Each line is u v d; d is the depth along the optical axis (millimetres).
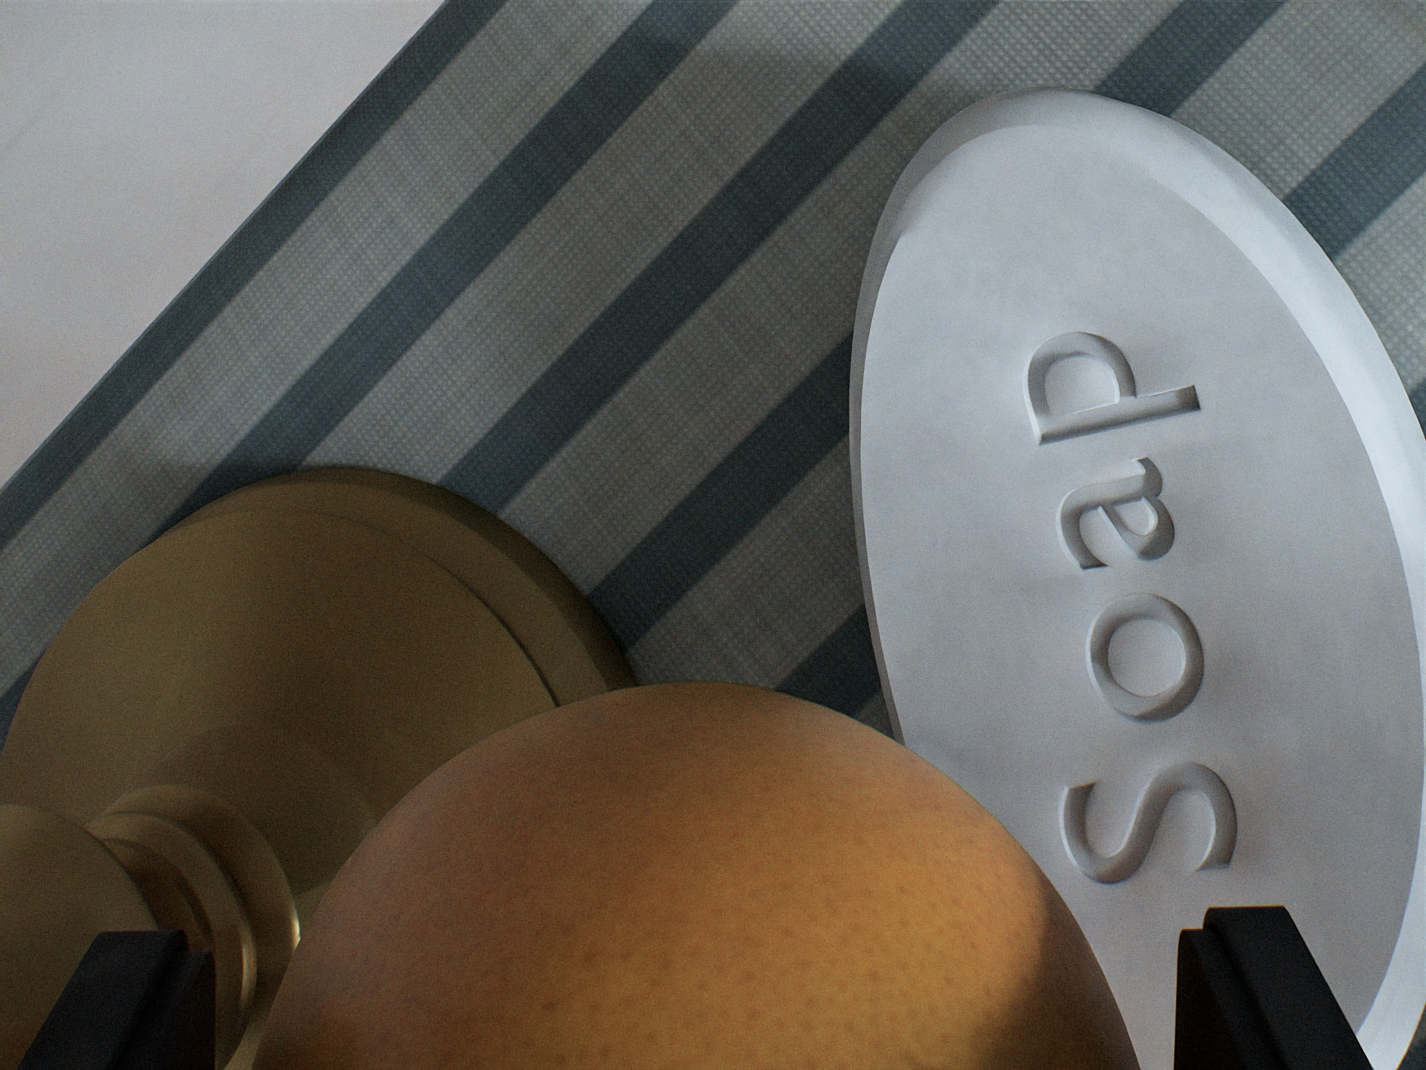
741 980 121
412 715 216
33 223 573
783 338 222
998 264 184
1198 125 209
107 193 588
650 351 228
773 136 225
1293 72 206
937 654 186
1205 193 179
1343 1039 123
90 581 251
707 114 229
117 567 235
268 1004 201
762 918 125
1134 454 182
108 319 644
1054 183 181
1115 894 176
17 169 548
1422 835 168
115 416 254
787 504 220
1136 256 180
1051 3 216
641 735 139
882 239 188
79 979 126
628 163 231
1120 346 182
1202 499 179
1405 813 169
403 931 129
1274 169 206
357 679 219
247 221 255
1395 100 202
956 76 219
